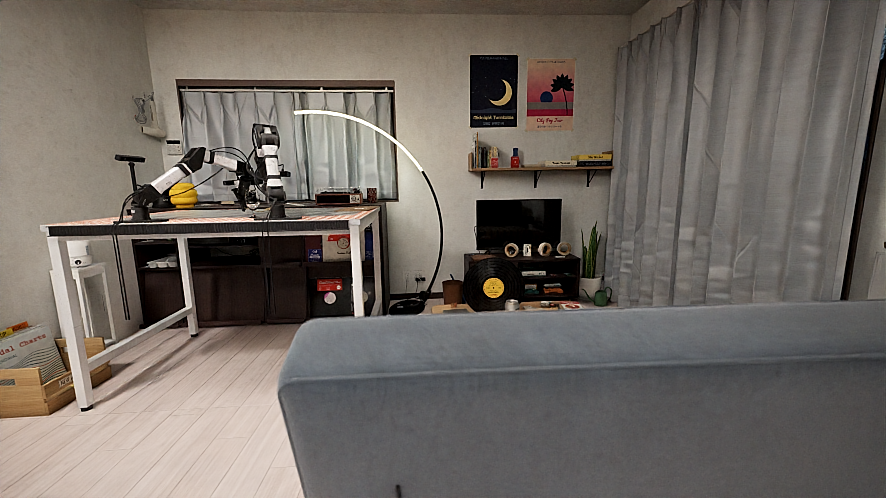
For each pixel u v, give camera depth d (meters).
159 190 1.779
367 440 0.590
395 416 0.570
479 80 3.232
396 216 3.373
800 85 1.704
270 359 2.338
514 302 1.723
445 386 0.552
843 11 1.531
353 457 0.606
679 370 0.571
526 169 3.154
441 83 3.218
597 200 3.464
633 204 3.012
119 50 2.758
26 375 1.775
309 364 0.554
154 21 3.012
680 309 0.676
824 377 0.590
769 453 0.671
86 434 1.668
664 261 2.638
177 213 2.299
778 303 0.699
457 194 3.375
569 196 3.442
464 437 0.602
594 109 3.333
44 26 2.221
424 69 3.192
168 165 3.187
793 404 0.615
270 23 3.064
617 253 3.222
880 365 0.590
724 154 2.058
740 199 2.036
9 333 1.949
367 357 0.566
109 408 1.858
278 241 2.885
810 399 0.612
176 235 1.737
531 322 0.640
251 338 2.665
